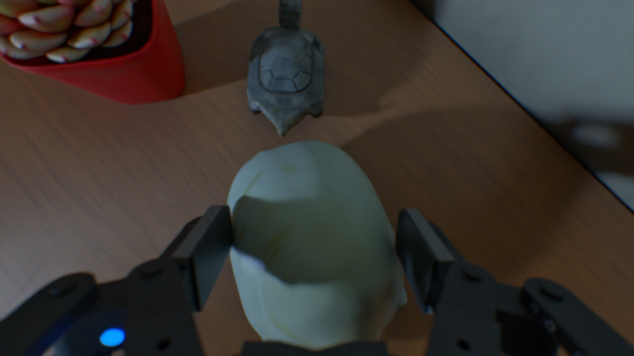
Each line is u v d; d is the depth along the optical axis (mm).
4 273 141
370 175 167
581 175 178
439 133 176
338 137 170
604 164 172
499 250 164
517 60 169
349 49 182
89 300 69
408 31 189
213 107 167
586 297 163
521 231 168
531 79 170
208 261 95
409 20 190
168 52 133
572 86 156
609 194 177
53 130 156
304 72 146
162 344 52
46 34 99
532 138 180
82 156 155
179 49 161
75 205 150
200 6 179
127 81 130
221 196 157
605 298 164
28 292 140
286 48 145
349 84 177
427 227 104
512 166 175
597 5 125
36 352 56
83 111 160
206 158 160
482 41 178
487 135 178
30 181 150
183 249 86
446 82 183
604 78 142
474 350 51
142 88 141
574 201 174
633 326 162
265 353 57
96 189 152
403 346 149
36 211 147
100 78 123
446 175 171
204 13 178
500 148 177
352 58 181
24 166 151
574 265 166
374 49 184
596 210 174
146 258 147
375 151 170
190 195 156
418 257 98
